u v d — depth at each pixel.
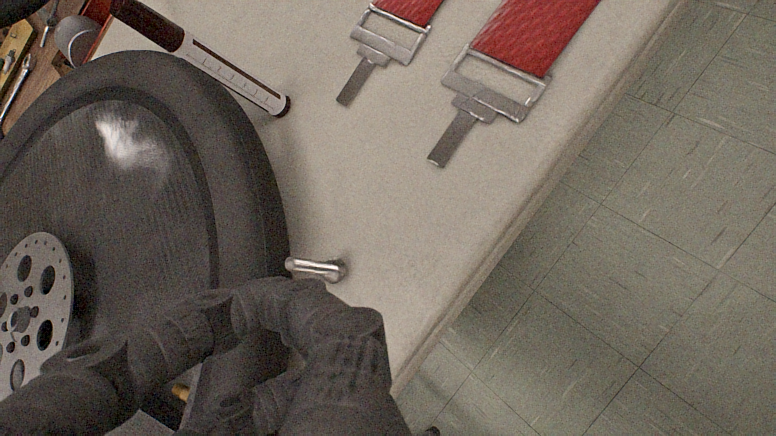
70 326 0.313
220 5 0.368
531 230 0.914
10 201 0.414
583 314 0.833
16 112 0.842
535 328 0.870
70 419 0.081
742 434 0.688
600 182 0.868
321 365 0.079
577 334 0.831
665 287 0.778
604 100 0.209
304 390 0.073
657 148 0.831
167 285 0.273
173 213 0.286
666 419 0.738
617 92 0.219
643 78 0.869
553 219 0.897
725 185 0.767
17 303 0.332
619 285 0.814
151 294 0.279
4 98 0.889
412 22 0.260
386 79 0.264
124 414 0.098
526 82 0.219
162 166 0.304
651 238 0.805
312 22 0.307
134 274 0.291
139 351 0.103
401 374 0.239
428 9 0.254
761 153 0.751
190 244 0.272
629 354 0.783
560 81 0.211
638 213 0.824
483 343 0.913
